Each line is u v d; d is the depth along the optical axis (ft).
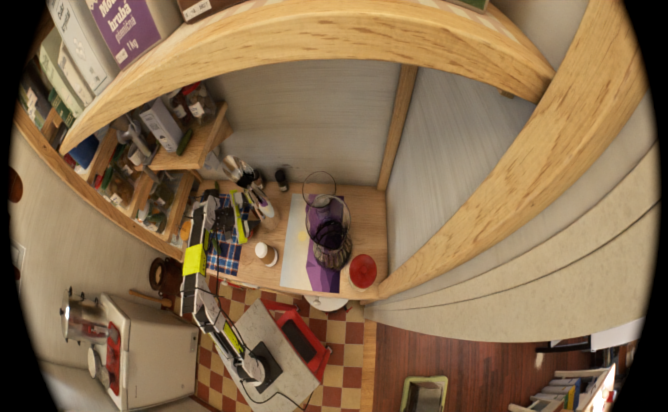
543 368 2.661
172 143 1.370
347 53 0.275
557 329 0.186
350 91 1.611
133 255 3.394
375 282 2.201
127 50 0.303
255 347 2.086
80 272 1.524
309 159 2.406
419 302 1.148
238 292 4.787
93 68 0.282
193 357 3.694
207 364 3.839
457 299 0.699
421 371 3.705
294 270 2.307
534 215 0.319
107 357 1.371
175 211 2.362
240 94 1.660
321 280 2.245
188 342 3.638
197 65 0.279
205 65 0.282
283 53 0.279
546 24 0.202
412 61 0.269
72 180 0.626
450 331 0.706
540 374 2.615
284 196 2.749
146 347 2.238
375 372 3.835
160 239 1.964
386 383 3.684
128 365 1.619
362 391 3.640
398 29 0.233
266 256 2.110
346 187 2.758
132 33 0.272
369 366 3.905
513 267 0.394
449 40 0.226
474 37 0.210
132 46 0.302
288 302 4.681
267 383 1.867
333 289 2.194
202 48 0.254
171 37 0.328
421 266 0.915
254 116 1.886
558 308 0.200
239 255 2.400
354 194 2.706
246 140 2.183
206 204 1.717
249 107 1.790
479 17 0.259
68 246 1.262
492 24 0.253
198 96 1.422
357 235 2.460
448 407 3.127
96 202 0.950
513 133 0.422
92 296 1.765
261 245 2.096
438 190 1.024
